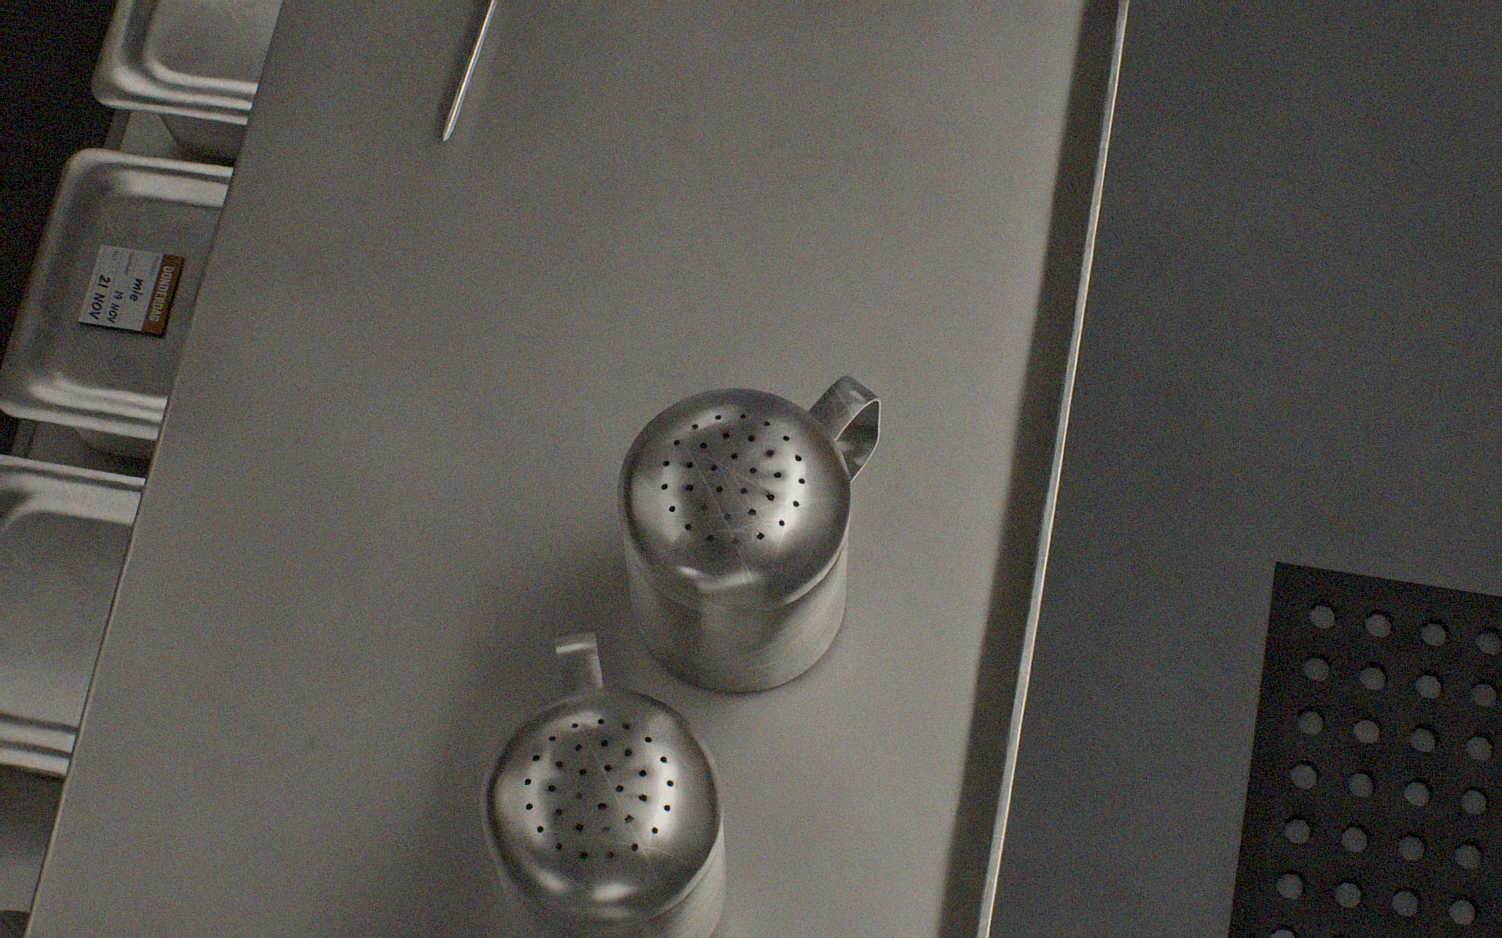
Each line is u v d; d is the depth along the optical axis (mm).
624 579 992
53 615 1668
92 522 1691
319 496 1005
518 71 1071
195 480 1008
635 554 909
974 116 1061
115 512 1693
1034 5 1080
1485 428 2802
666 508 902
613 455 1010
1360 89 2952
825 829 957
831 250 1040
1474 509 2769
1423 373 2826
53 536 1687
